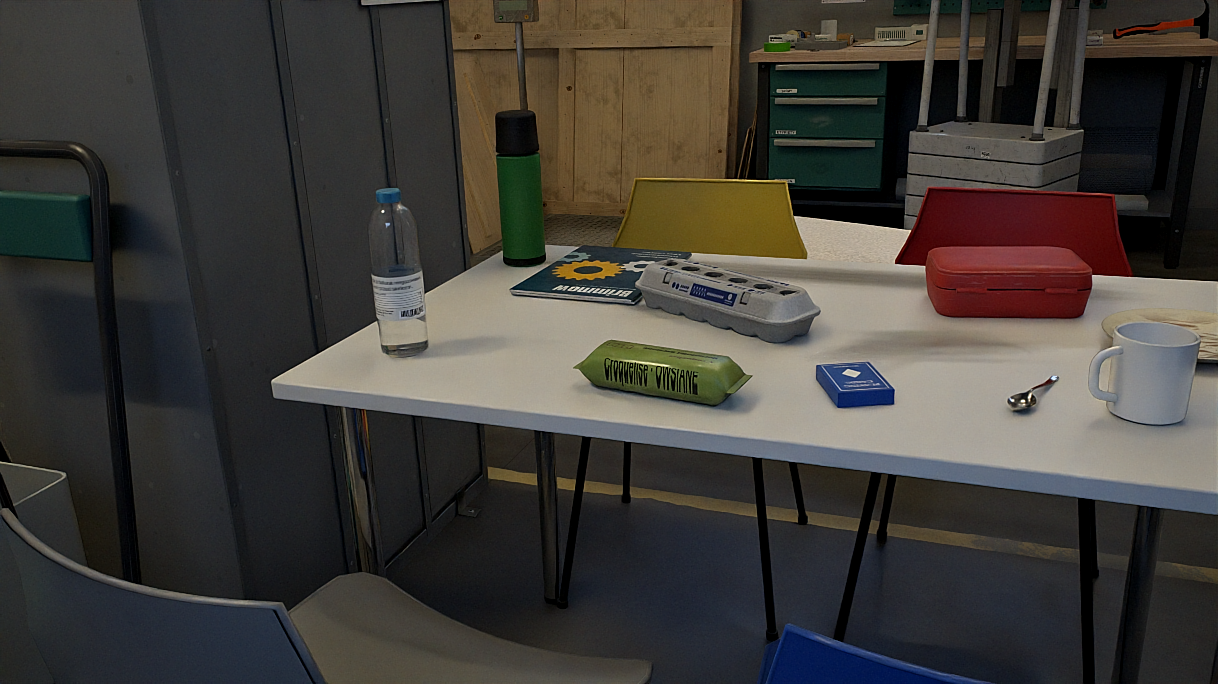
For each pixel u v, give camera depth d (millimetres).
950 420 1145
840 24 5107
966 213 2031
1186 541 2285
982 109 4106
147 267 1629
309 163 1865
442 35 2263
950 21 4931
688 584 2192
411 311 1373
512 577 2244
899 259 2077
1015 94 4935
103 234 1536
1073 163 3797
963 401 1193
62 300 1718
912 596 2122
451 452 2466
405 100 2146
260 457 1807
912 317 1484
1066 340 1371
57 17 1531
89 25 1515
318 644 1262
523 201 1782
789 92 4549
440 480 2427
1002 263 1460
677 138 5307
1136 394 1107
